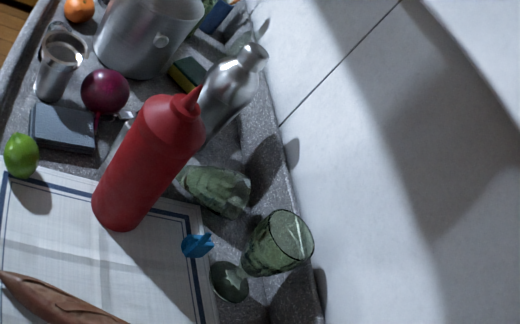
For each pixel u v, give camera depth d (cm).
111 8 67.2
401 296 45.5
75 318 39.6
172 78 83.1
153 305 50.7
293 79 77.7
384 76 58.6
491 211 39.2
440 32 51.5
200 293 56.5
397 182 51.5
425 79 52.0
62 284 44.2
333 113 65.7
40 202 48.7
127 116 67.8
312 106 70.6
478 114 43.8
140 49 69.7
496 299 35.3
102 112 61.9
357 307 50.3
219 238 65.2
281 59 83.4
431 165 47.8
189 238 59.1
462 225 41.8
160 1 65.5
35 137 51.4
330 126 65.4
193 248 57.0
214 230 65.6
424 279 43.7
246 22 98.9
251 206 73.7
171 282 54.7
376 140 56.6
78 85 65.4
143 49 69.8
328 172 62.7
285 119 76.4
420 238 46.1
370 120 58.6
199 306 55.0
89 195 54.7
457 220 42.6
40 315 38.0
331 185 61.4
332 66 69.3
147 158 44.9
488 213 39.5
